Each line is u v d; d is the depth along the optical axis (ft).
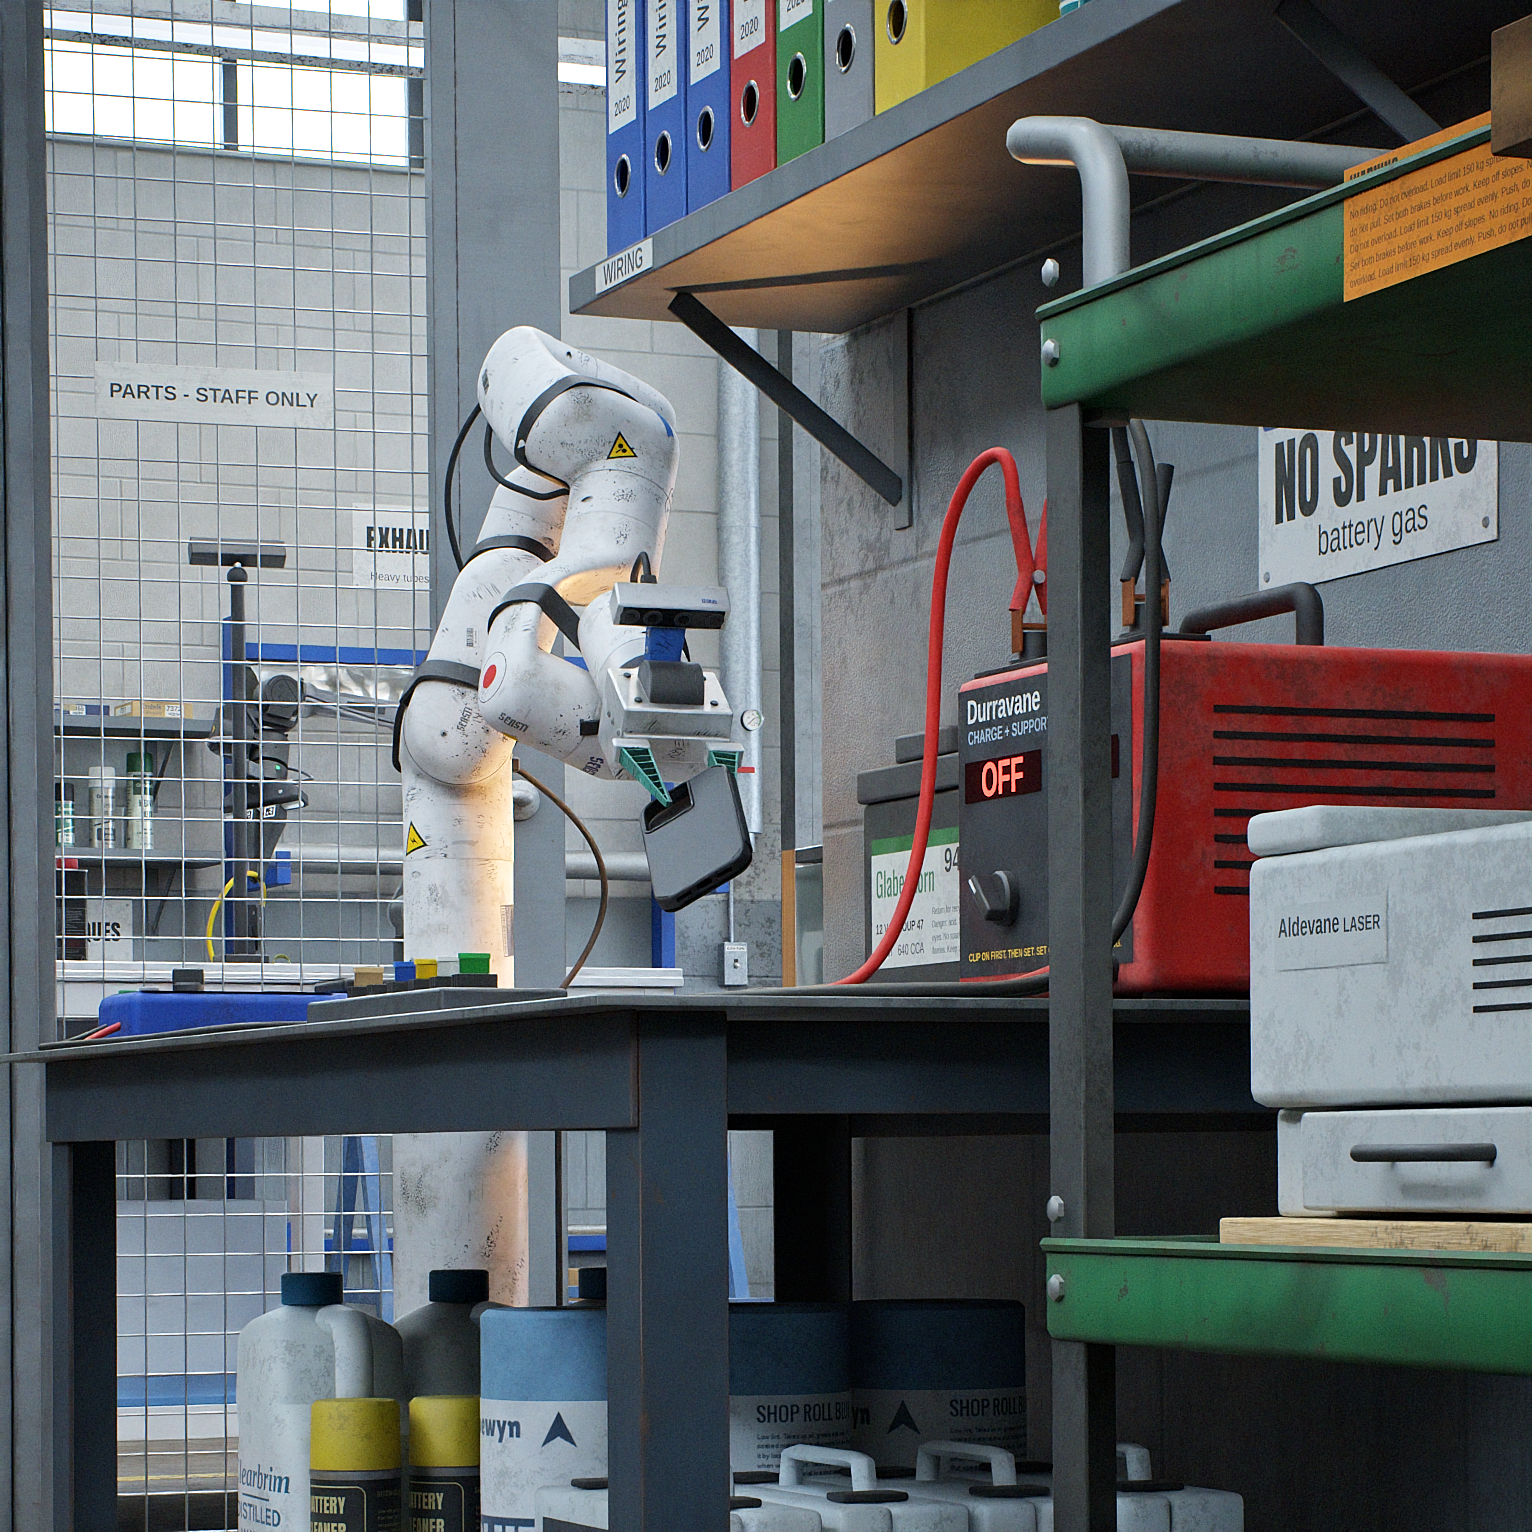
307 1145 24.508
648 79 11.436
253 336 36.905
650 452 12.096
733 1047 7.737
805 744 38.499
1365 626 9.679
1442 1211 6.351
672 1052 7.607
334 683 35.920
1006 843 8.507
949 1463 9.505
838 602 12.247
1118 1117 10.603
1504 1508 9.185
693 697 11.258
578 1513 8.792
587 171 38.091
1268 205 10.069
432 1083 8.535
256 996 11.123
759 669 38.218
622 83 11.602
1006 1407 9.573
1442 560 9.393
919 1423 9.509
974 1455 8.879
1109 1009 7.139
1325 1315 6.285
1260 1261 6.453
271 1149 36.897
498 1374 9.238
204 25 33.262
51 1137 11.253
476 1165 12.474
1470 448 9.283
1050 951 7.100
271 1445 10.694
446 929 12.507
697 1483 7.618
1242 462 10.175
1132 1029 8.049
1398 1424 9.563
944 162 10.114
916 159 10.082
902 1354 9.523
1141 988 8.048
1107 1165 7.135
